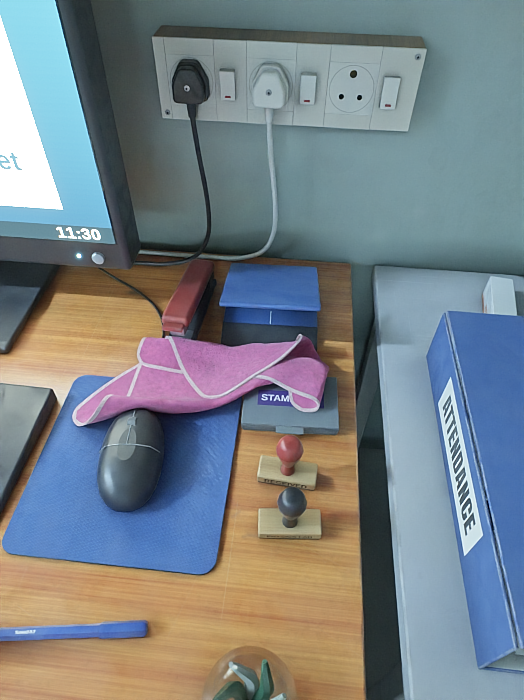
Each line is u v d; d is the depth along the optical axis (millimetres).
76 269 688
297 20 505
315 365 540
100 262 555
